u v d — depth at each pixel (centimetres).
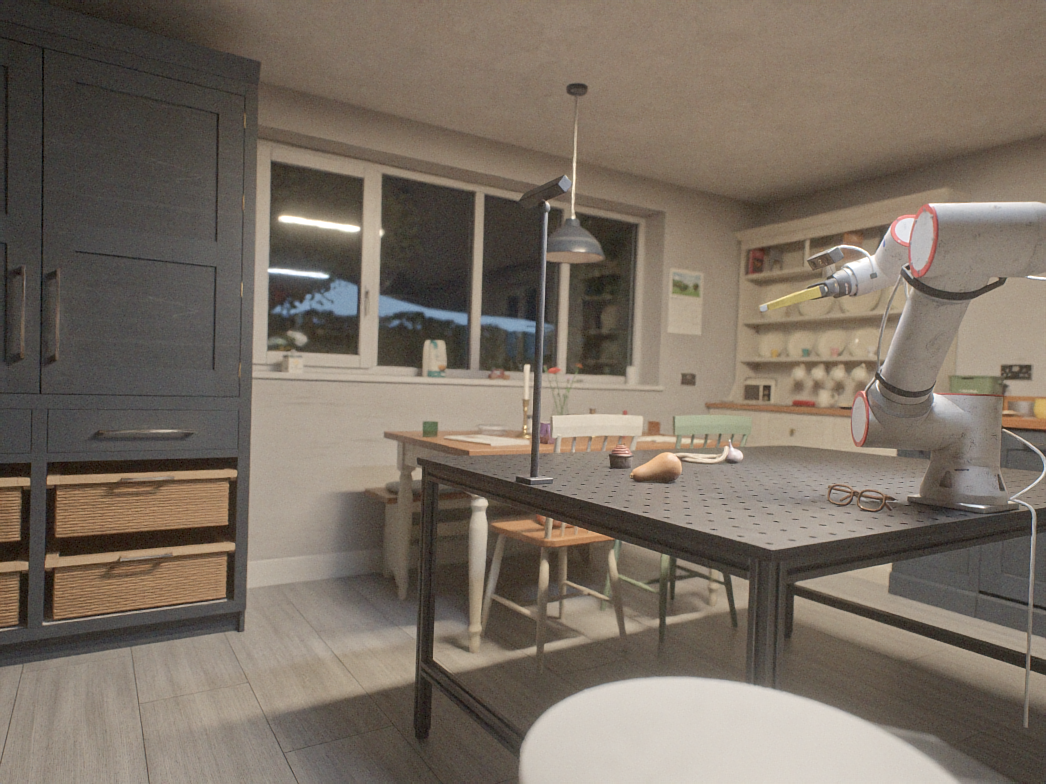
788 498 141.8
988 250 108.2
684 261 458.7
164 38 240.2
